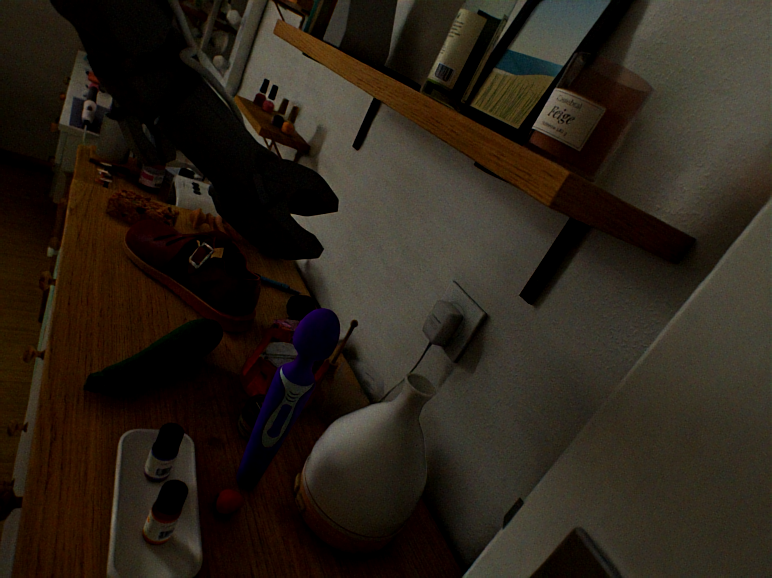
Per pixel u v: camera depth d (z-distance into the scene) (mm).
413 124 856
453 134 447
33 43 2504
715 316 262
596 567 282
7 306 1804
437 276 736
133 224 931
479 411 626
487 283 652
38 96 2631
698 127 468
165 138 786
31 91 2607
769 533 228
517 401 581
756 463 237
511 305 613
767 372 240
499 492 580
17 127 2668
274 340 812
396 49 947
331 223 1040
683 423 265
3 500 503
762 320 245
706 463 254
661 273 473
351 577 505
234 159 489
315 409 708
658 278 474
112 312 689
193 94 452
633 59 536
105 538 429
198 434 573
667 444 270
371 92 584
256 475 525
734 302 256
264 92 1336
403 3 955
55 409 516
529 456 555
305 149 1190
